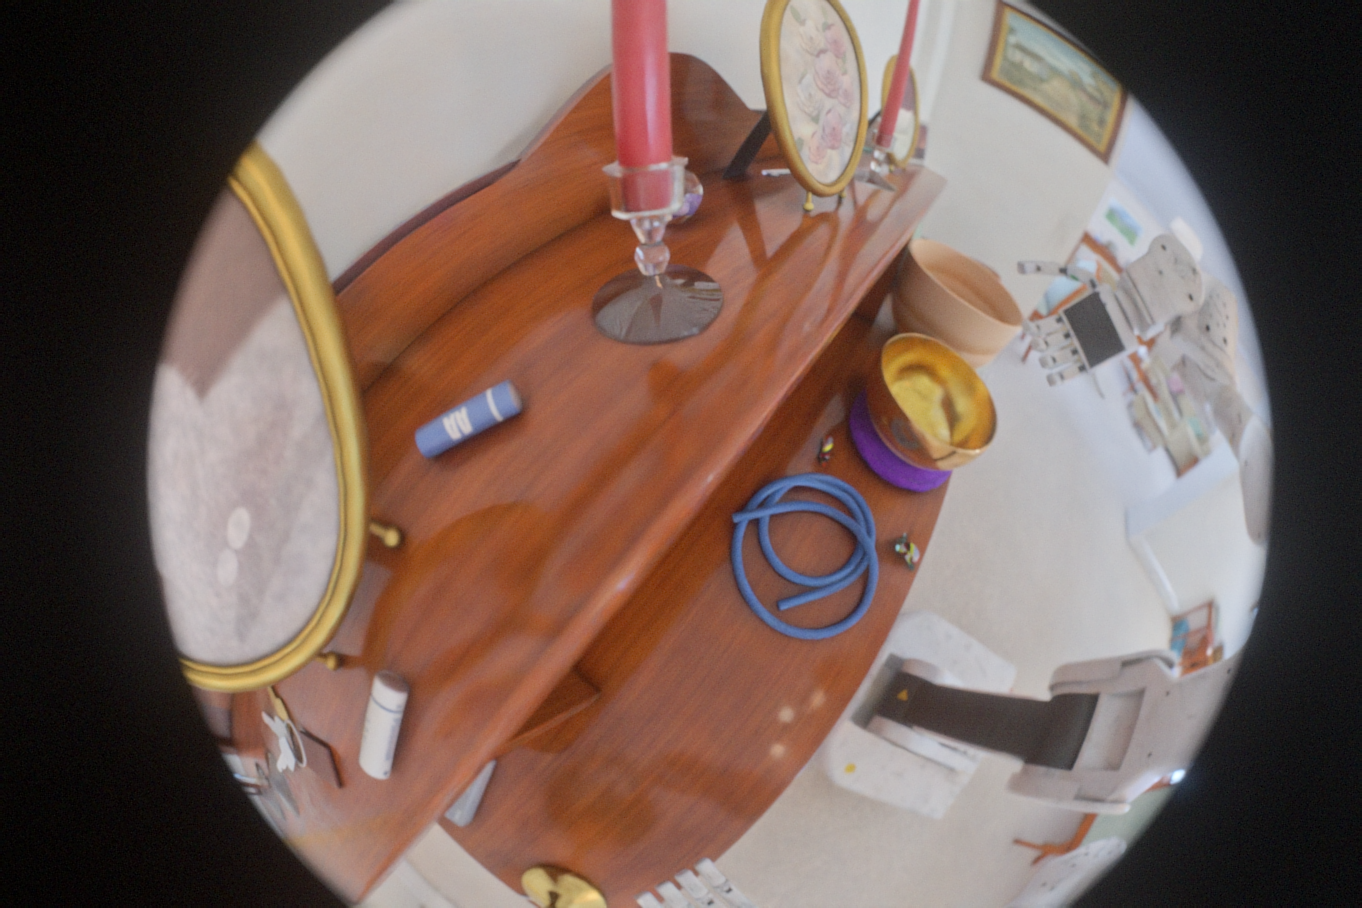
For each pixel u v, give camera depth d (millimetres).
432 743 70
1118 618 950
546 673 91
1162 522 842
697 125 213
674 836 260
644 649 374
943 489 478
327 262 93
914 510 461
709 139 237
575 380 139
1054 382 220
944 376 476
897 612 396
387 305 125
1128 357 2452
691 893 127
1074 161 383
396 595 94
